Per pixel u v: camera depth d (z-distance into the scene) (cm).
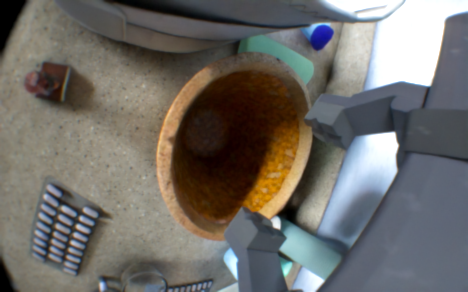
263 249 6.2
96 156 11.2
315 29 28.4
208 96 14.6
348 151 38.3
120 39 6.9
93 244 11.4
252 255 5.6
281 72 12.9
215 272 29.8
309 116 7.0
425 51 27.3
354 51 35.8
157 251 19.1
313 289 40.0
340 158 37.1
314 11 5.1
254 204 17.7
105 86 10.2
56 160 7.4
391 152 32.6
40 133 5.5
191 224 10.1
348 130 6.9
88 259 10.6
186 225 9.9
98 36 7.7
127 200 14.9
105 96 10.6
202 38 8.6
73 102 8.0
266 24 7.6
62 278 6.7
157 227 18.6
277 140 19.8
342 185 38.6
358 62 35.2
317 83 37.0
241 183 19.1
